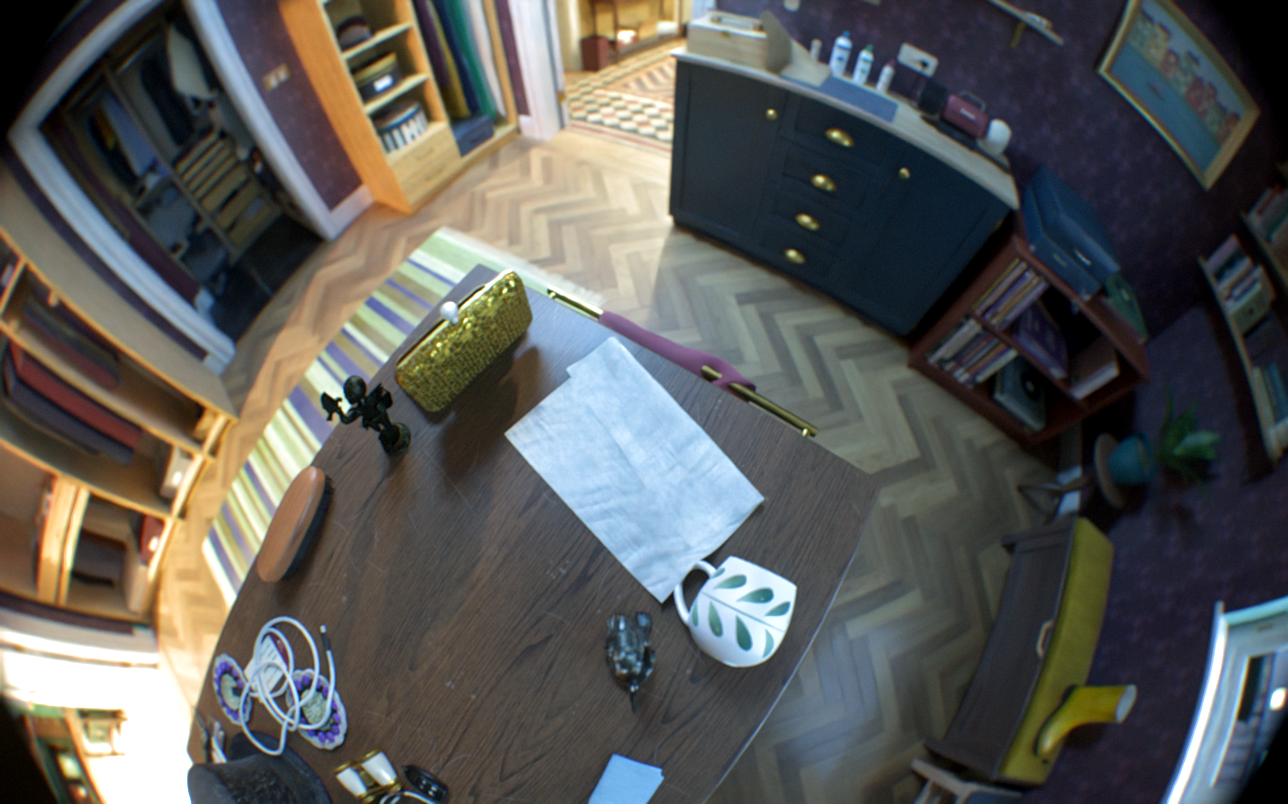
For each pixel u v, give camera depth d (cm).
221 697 28.5
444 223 193.5
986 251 108.7
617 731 34.7
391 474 46.0
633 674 34.9
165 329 110.3
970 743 74.1
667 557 42.4
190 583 106.6
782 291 171.7
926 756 90.8
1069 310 115.9
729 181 145.6
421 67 141.7
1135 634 50.9
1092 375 89.8
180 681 80.9
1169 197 43.5
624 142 223.2
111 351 71.6
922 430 144.8
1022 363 137.0
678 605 38.7
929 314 152.8
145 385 100.7
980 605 114.2
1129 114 39.1
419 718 33.8
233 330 170.3
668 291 170.6
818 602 40.3
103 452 62.5
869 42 92.9
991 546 123.6
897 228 118.3
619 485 45.9
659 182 203.8
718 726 34.9
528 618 39.8
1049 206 72.2
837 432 144.6
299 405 147.9
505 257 180.0
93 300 49.4
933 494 133.8
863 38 92.9
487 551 42.7
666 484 45.9
